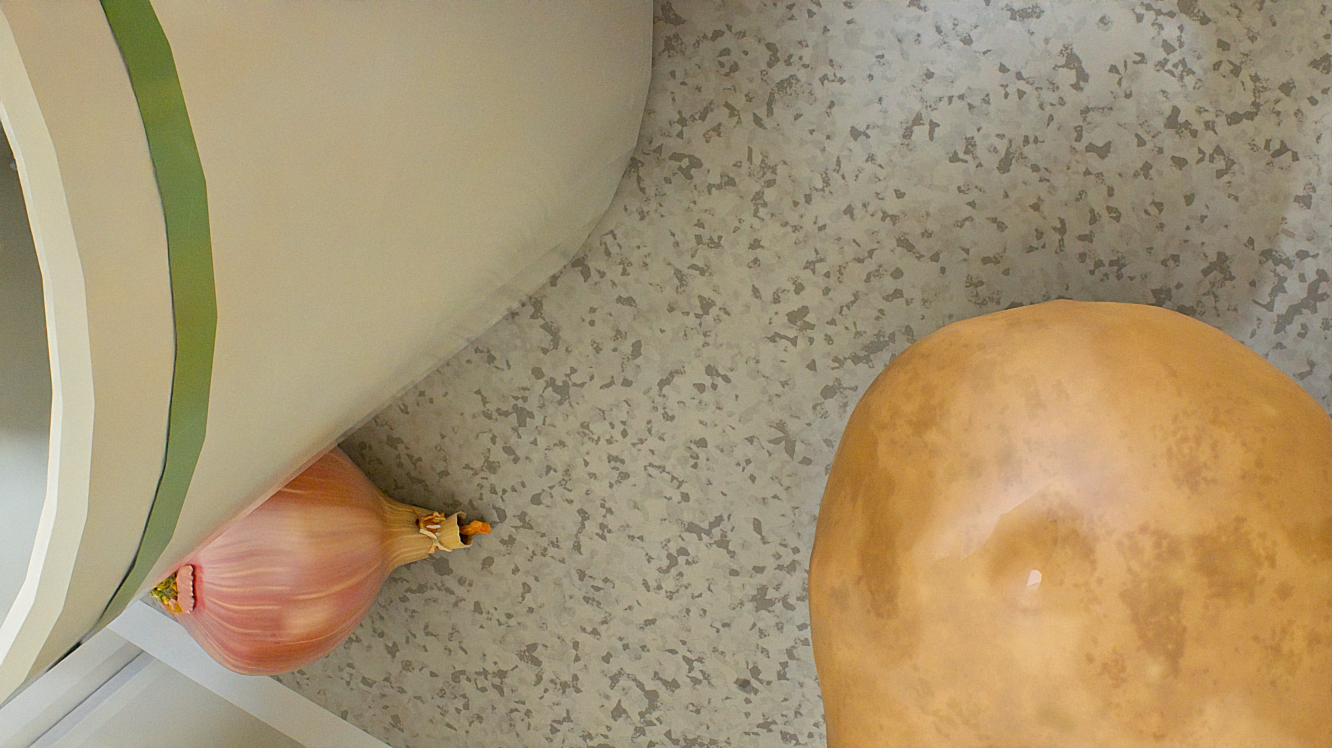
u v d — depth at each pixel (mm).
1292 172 218
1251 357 198
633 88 234
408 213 178
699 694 274
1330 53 211
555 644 279
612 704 280
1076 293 233
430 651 288
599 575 272
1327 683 184
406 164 176
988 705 190
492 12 192
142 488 144
